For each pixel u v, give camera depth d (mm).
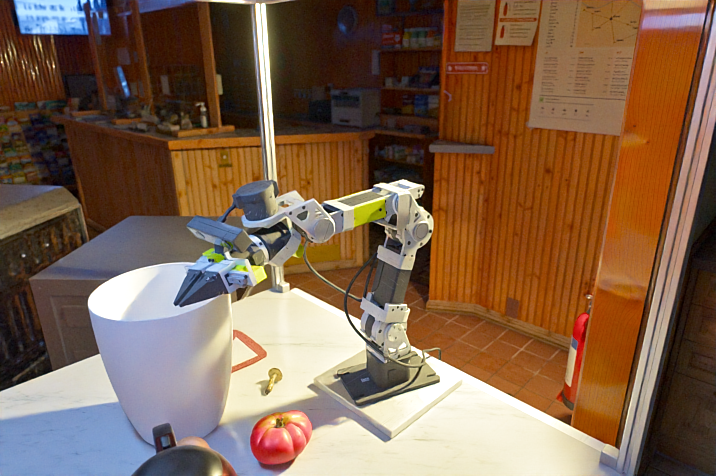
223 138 3191
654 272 1226
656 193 1167
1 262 2048
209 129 3379
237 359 1240
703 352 1755
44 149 5538
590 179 2434
